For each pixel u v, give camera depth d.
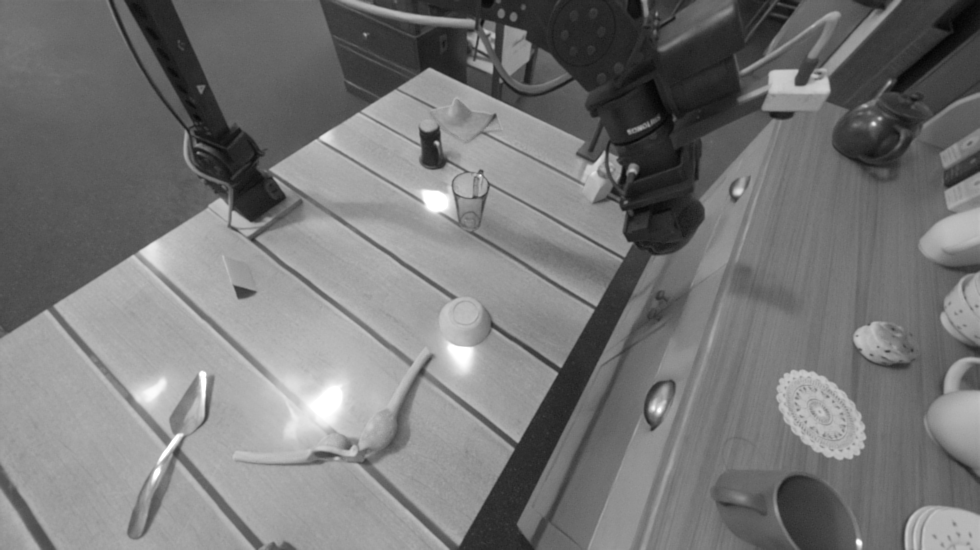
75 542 0.444
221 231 0.710
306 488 0.489
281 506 0.476
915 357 0.467
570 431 1.067
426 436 0.534
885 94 0.694
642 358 0.825
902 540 0.391
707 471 0.415
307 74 2.254
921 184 0.726
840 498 0.326
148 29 0.409
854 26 2.138
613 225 0.785
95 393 0.536
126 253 1.475
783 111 0.260
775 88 0.247
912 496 0.415
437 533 0.471
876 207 0.680
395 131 0.911
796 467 0.424
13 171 1.673
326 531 0.465
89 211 1.577
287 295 0.644
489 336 0.626
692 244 1.009
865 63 1.898
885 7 1.911
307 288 0.654
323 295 0.648
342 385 0.566
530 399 0.572
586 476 0.716
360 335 0.612
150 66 2.193
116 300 0.618
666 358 0.662
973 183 0.664
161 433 0.514
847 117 0.730
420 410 0.553
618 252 0.746
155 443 0.506
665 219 0.328
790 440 0.440
